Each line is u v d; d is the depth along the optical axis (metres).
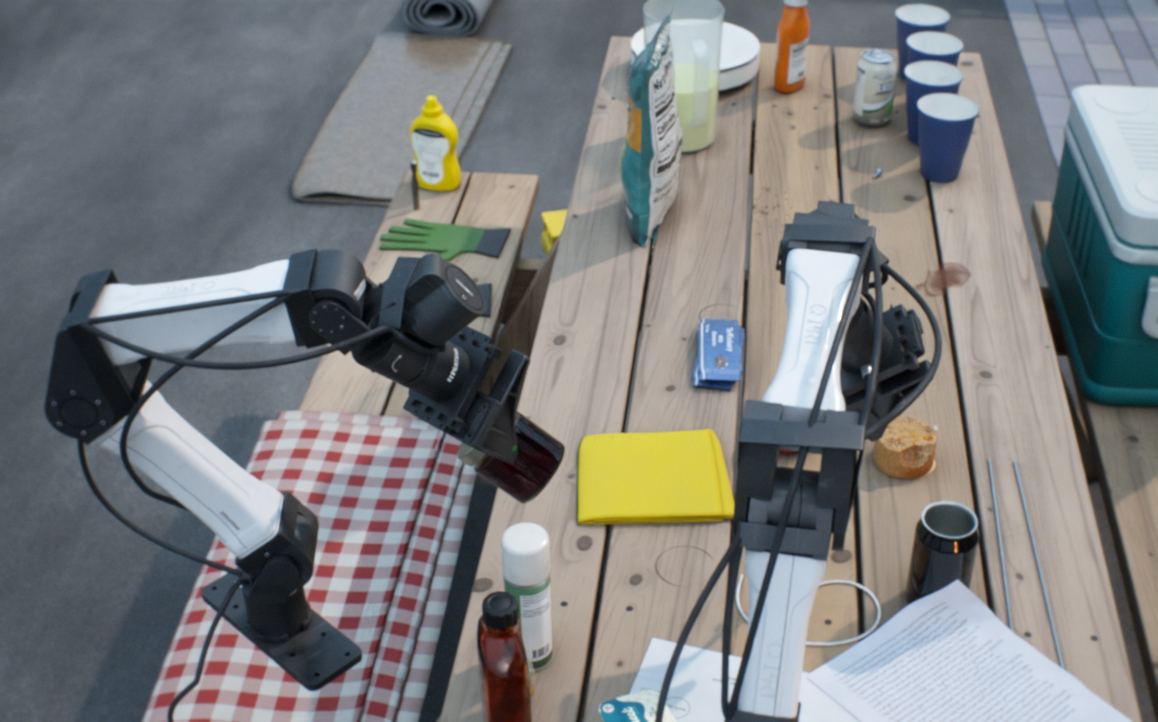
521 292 2.860
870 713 1.477
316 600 2.018
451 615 2.627
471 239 2.831
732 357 1.953
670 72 2.171
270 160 4.029
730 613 1.199
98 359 1.314
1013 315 2.066
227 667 1.908
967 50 4.622
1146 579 2.075
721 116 2.572
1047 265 2.696
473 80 4.398
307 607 1.581
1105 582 1.630
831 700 1.493
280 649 1.540
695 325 2.047
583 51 4.607
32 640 2.569
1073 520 1.715
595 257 2.193
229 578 1.626
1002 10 4.894
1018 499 1.747
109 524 2.821
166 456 1.411
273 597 1.500
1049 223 2.890
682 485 1.755
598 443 1.819
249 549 1.472
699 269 2.165
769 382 1.939
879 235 2.244
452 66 4.466
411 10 4.665
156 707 1.867
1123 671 1.521
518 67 4.512
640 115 2.103
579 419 1.876
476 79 4.405
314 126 4.195
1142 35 4.749
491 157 4.034
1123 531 2.158
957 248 2.213
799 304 1.259
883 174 2.401
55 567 2.722
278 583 1.489
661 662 1.537
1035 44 4.666
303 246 3.658
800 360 1.214
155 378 3.209
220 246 3.661
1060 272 2.609
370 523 2.147
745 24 4.781
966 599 1.564
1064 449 1.823
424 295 1.335
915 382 1.418
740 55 2.672
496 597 1.317
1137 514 2.189
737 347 1.973
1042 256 2.736
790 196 2.341
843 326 1.202
